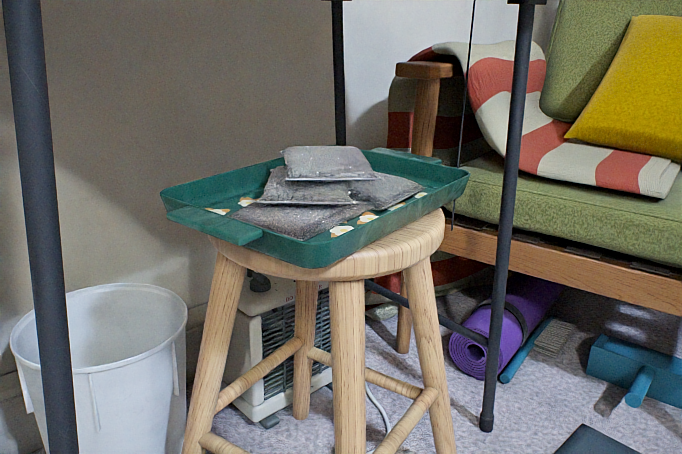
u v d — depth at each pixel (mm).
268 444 917
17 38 305
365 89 1184
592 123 1073
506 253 819
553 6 1587
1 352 833
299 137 1100
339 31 937
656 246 842
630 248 864
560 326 1239
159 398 743
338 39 942
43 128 325
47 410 381
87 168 842
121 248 914
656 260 868
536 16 1543
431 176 716
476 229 1034
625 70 1091
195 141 950
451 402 1025
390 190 636
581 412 1008
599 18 1270
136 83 856
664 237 832
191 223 508
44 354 366
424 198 592
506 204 790
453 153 1247
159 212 942
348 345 557
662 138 1005
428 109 996
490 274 1494
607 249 953
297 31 1027
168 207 576
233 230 490
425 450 912
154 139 900
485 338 902
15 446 868
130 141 875
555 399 1040
